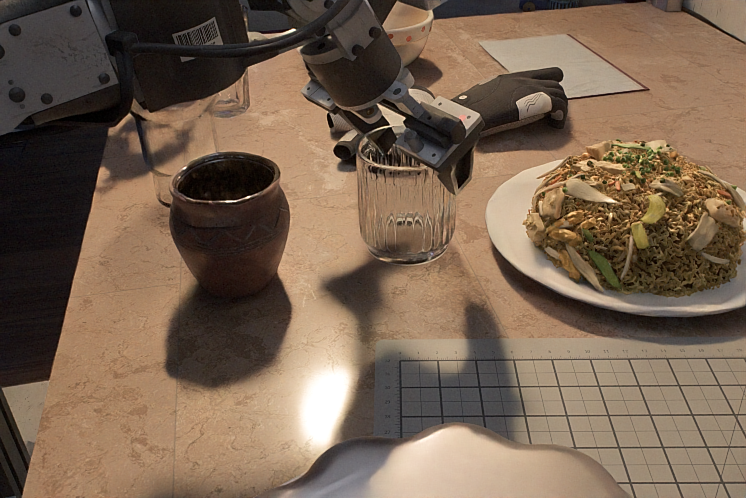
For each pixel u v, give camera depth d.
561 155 0.758
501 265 0.601
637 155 0.584
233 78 0.442
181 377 0.503
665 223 0.548
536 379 0.489
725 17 1.061
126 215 0.681
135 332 0.543
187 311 0.562
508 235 0.619
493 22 1.124
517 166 0.741
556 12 1.157
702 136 0.786
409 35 0.904
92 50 0.383
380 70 0.499
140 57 0.410
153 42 0.410
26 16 0.364
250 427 0.464
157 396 0.489
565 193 0.577
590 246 0.563
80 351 0.527
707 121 0.817
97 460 0.446
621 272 0.550
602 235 0.553
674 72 0.938
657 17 1.124
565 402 0.472
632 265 0.551
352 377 0.499
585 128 0.809
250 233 0.527
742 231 0.571
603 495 0.357
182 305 0.568
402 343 0.522
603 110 0.848
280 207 0.547
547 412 0.465
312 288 0.582
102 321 0.555
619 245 0.551
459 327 0.539
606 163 0.587
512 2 2.127
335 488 0.365
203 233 0.522
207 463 0.442
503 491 0.361
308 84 0.601
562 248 0.580
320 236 0.644
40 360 1.695
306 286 0.584
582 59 0.976
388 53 0.501
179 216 0.531
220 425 0.466
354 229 0.652
